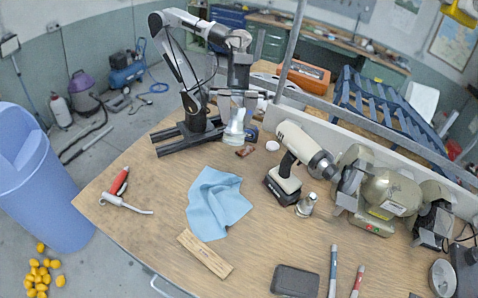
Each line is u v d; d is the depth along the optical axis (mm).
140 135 2061
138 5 2390
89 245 1237
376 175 529
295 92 807
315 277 444
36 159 768
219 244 537
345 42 2444
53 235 976
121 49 2312
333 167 466
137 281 1141
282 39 2715
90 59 2148
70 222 1057
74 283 1032
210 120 851
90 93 1984
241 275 483
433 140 892
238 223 587
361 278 472
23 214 769
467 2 238
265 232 575
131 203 587
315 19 2854
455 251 495
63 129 1993
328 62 3186
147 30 2765
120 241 501
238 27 3041
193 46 3724
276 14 3051
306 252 539
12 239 1087
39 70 1610
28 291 846
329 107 777
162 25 527
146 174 668
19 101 1519
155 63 3258
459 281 408
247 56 435
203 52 3709
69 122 2020
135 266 1206
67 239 1073
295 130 529
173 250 509
